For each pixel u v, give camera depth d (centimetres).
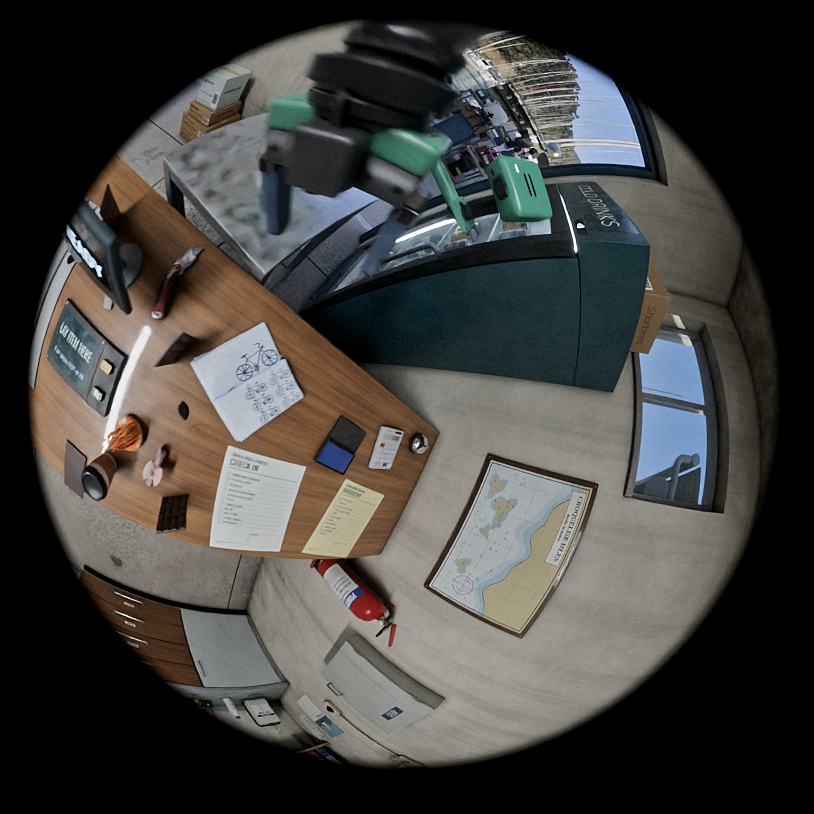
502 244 38.1
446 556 64.4
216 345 31.3
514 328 59.6
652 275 27.0
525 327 56.7
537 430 71.5
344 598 58.0
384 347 116.3
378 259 12.1
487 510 66.3
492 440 80.3
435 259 50.6
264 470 41.8
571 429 63.5
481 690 21.4
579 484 52.2
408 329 89.1
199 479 29.9
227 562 94.2
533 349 63.1
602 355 46.7
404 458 79.5
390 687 28.9
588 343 46.9
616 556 32.2
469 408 93.5
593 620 22.9
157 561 48.0
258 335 36.9
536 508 57.1
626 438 48.4
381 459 68.1
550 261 34.4
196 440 29.7
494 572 52.5
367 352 134.1
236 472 36.6
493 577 51.6
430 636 47.3
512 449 73.9
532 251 34.9
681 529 18.5
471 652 36.5
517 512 60.1
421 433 84.9
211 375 30.6
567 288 37.5
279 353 41.9
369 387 62.4
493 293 51.8
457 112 169.7
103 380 11.5
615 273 26.1
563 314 44.6
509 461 71.0
